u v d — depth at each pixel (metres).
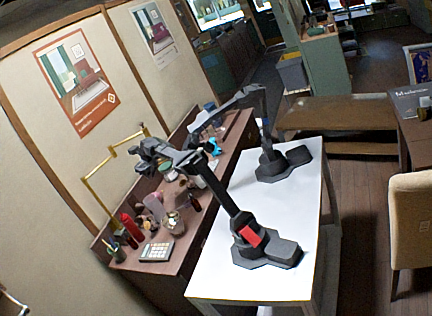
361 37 5.482
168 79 2.191
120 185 1.629
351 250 1.843
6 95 1.041
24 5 2.906
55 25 1.295
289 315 1.404
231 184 1.551
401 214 0.964
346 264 1.771
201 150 1.012
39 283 1.047
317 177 1.319
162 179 1.917
